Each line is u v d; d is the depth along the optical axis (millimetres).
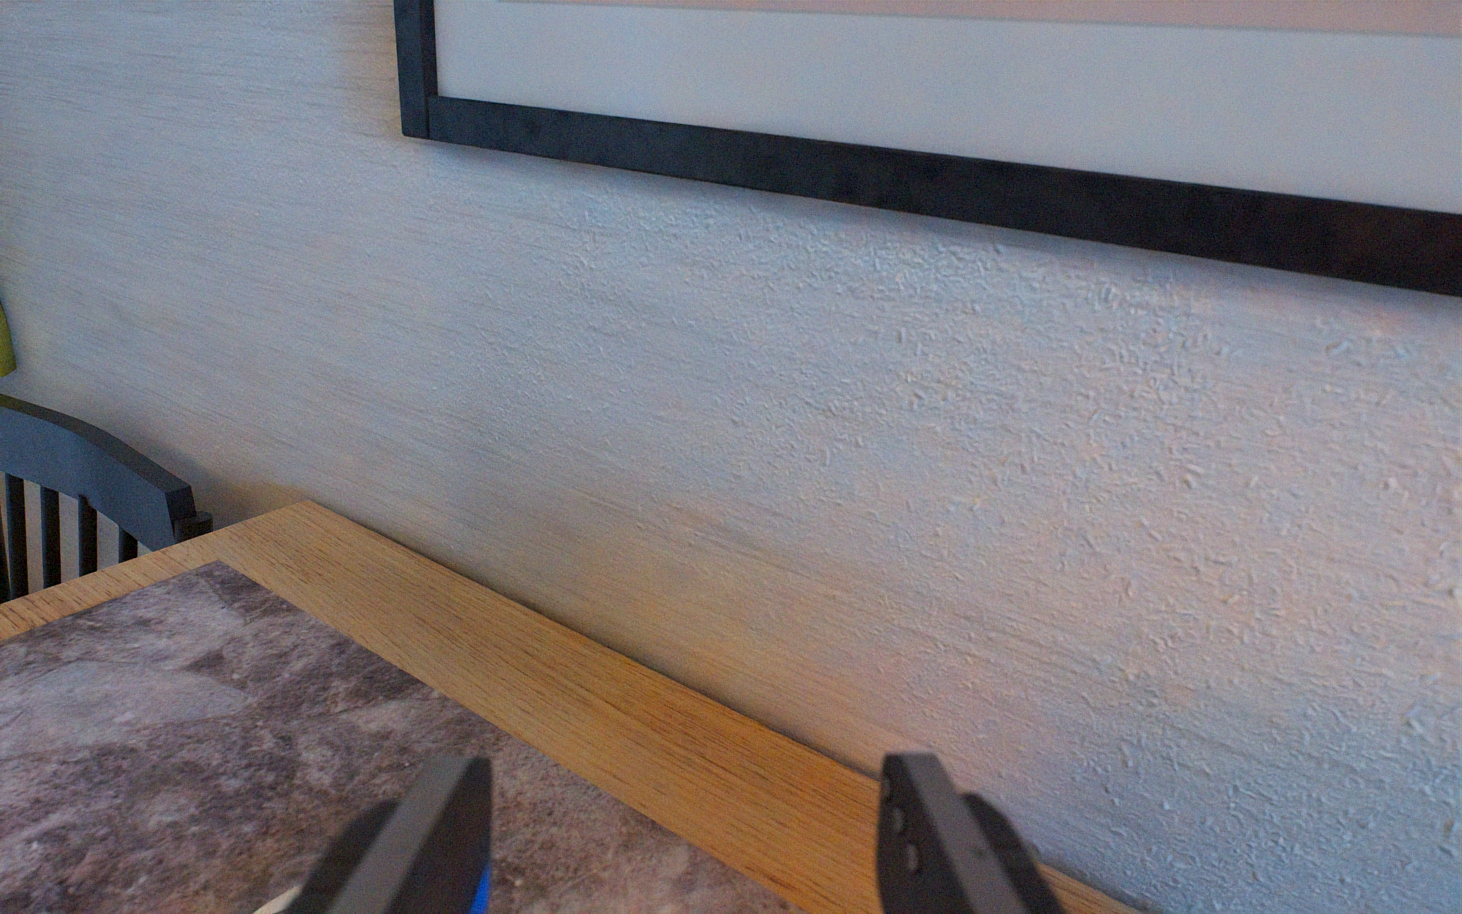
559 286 429
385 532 588
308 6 465
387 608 477
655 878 325
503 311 456
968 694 373
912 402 344
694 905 315
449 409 508
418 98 411
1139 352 293
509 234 436
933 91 289
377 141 469
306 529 552
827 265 346
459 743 381
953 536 353
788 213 348
